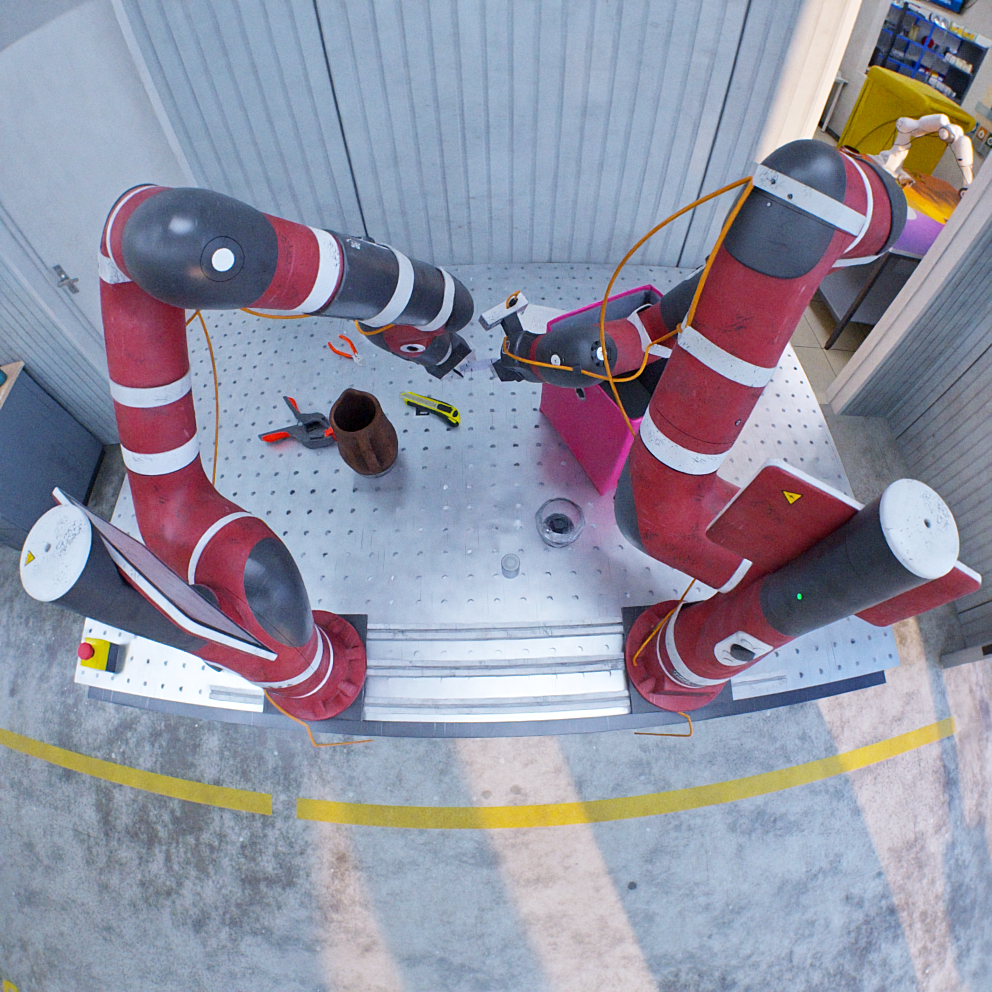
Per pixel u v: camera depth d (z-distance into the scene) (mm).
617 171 1132
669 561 578
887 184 303
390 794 1450
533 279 1346
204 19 663
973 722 1407
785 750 1467
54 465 1747
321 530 982
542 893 1284
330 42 782
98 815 1317
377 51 819
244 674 558
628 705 784
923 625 1641
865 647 830
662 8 725
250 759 1487
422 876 1315
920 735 1422
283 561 551
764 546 441
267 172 1066
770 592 450
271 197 1139
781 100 885
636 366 713
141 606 348
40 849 1196
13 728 1437
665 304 635
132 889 1190
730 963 1103
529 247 1371
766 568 473
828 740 1466
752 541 446
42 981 880
